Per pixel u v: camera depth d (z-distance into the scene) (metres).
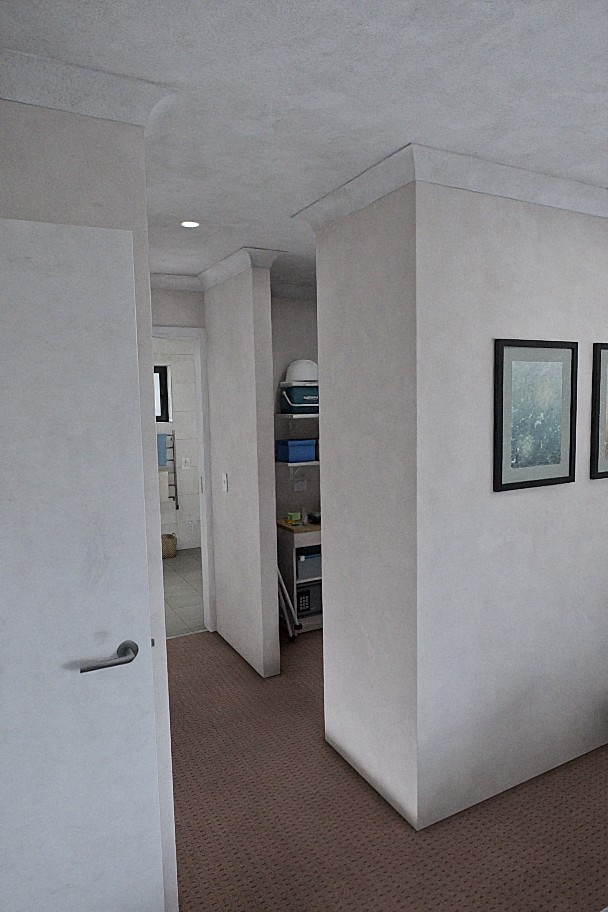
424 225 2.022
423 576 2.135
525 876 1.992
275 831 2.226
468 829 2.215
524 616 2.406
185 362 6.321
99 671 1.478
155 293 3.814
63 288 1.375
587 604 2.595
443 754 2.248
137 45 1.334
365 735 2.498
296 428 4.374
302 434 4.401
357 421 2.401
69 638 1.440
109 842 1.521
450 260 2.087
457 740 2.278
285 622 4.179
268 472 3.376
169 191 2.277
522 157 2.015
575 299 2.412
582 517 2.534
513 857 2.075
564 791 2.415
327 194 2.343
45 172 1.460
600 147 1.943
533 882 1.966
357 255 2.326
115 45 1.332
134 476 1.480
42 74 1.407
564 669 2.553
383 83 1.520
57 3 1.186
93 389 1.421
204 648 3.885
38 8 1.199
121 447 1.461
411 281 2.044
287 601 3.881
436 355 2.089
